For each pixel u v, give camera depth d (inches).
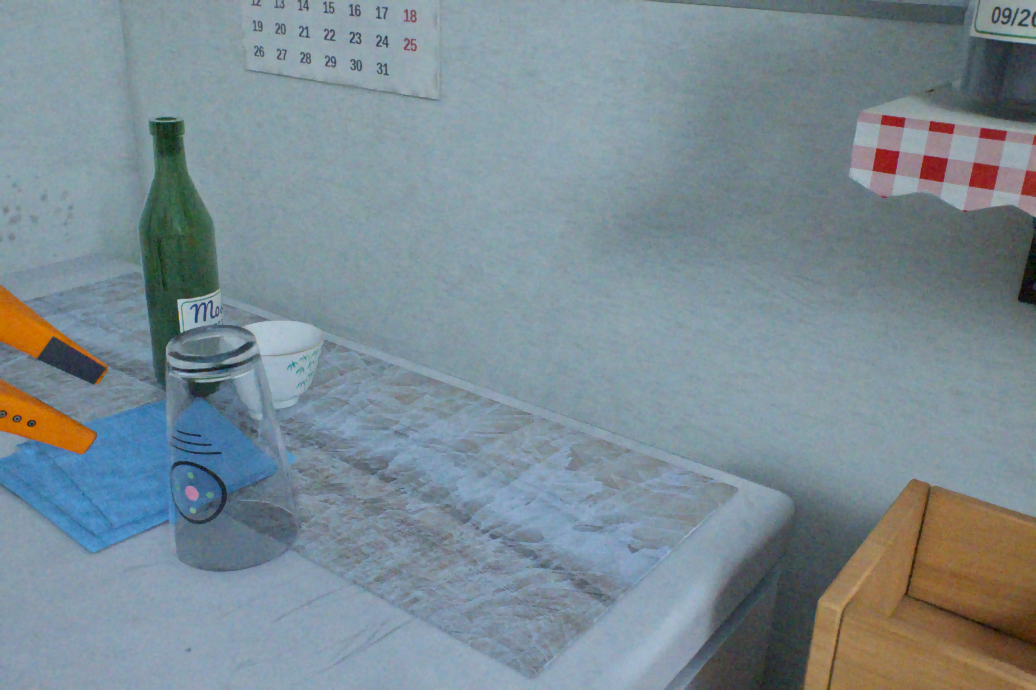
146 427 32.53
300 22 43.07
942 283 30.22
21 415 21.58
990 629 26.02
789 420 34.68
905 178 20.03
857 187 30.91
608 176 36.20
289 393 33.86
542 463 31.65
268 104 46.07
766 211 32.94
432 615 24.38
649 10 33.35
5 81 47.04
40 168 49.50
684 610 25.30
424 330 44.24
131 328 40.87
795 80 31.10
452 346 43.48
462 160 40.09
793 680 37.79
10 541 26.78
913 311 30.99
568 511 29.05
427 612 24.48
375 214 43.96
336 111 43.55
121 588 25.07
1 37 46.38
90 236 52.64
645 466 31.71
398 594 25.10
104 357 38.05
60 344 25.38
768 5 30.87
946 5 27.99
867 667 21.13
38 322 25.18
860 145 20.37
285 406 34.52
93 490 29.00
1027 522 24.66
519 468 31.29
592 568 26.46
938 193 19.73
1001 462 30.72
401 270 44.01
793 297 33.25
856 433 33.32
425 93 40.03
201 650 23.04
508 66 37.43
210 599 24.80
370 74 41.51
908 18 28.58
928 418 31.70
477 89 38.61
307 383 34.24
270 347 35.63
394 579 25.68
